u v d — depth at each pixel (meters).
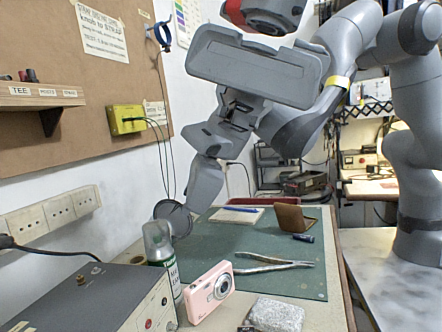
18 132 0.441
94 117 0.593
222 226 0.745
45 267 0.491
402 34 0.563
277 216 0.656
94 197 0.563
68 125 0.529
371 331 1.369
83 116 0.565
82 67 0.568
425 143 0.673
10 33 0.439
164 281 0.367
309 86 0.363
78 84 0.556
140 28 0.768
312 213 0.751
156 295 0.346
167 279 0.374
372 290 0.684
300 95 0.368
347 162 1.689
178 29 1.018
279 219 0.656
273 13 0.329
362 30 0.548
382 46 0.607
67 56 0.535
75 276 0.383
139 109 0.709
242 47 0.364
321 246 0.573
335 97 0.499
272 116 0.488
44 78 0.487
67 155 0.524
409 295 0.654
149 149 0.814
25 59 0.458
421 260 0.757
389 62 0.640
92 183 0.601
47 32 0.498
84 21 0.578
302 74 0.364
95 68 0.602
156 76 0.836
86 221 0.581
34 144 0.464
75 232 0.553
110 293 0.333
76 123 0.547
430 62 0.637
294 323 0.357
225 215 0.800
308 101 0.368
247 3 0.339
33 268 0.471
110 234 0.646
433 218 0.730
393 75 0.690
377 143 1.830
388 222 1.959
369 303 0.643
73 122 0.541
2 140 0.418
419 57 0.631
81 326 0.283
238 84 0.376
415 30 0.545
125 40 0.703
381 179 1.431
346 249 0.883
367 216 1.353
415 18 0.541
